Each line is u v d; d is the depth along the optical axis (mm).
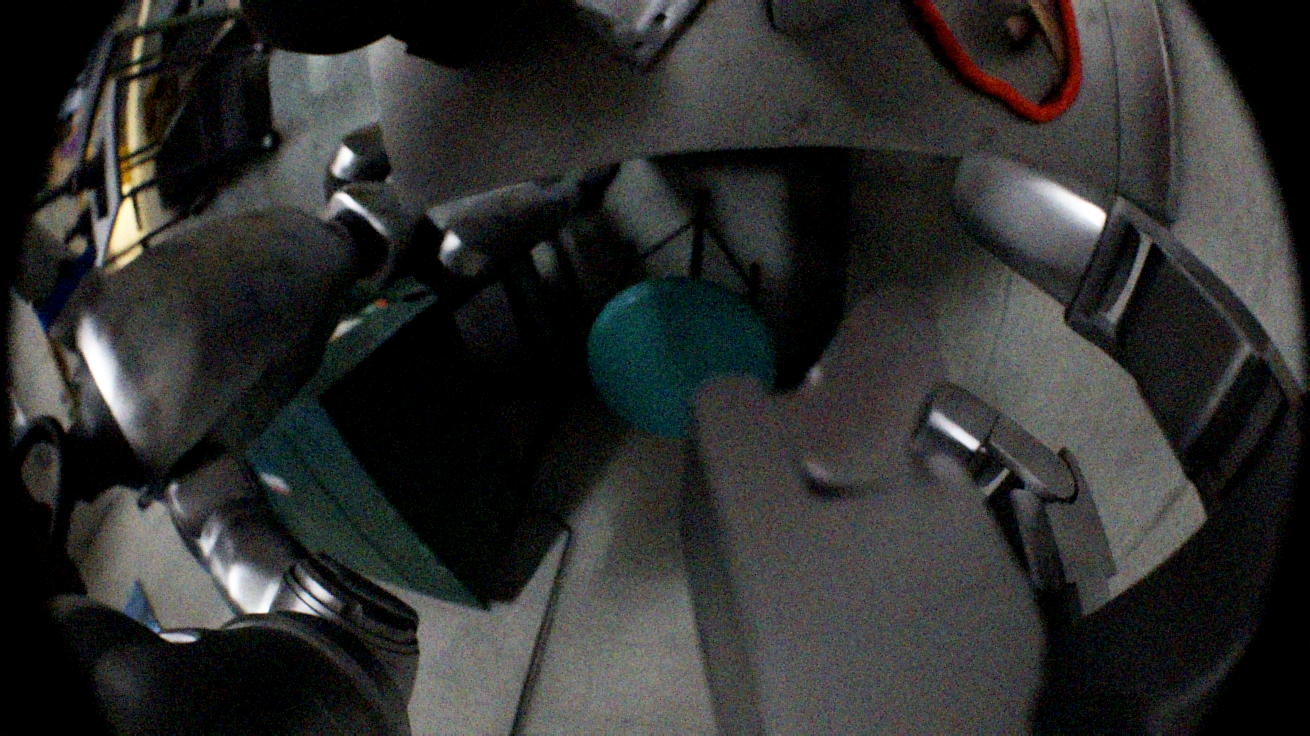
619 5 149
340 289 306
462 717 495
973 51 126
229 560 105
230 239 196
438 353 597
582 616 680
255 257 214
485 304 1052
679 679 556
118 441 84
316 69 775
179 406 130
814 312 1173
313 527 616
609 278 1192
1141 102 70
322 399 363
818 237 1039
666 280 542
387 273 409
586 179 977
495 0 139
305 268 259
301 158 978
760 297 1170
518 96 182
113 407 82
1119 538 154
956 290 453
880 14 130
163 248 133
